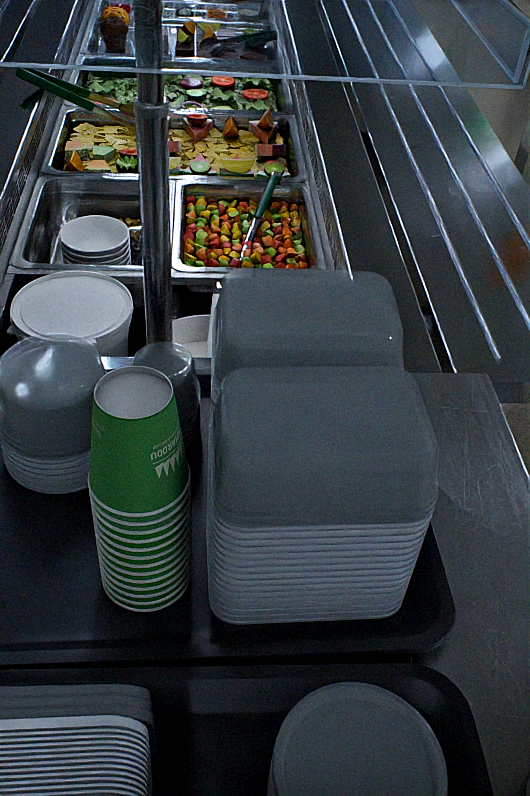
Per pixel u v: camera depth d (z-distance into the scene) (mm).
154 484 559
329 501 564
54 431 703
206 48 2088
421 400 890
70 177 1502
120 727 469
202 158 1607
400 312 1082
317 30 1942
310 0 2123
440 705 605
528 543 748
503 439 852
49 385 716
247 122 1777
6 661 602
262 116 1743
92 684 595
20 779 442
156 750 579
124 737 465
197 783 563
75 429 711
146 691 599
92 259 1308
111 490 562
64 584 678
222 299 715
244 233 1465
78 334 1132
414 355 1013
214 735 590
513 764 592
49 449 714
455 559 729
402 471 558
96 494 578
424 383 912
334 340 678
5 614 653
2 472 766
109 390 546
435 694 609
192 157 1656
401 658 650
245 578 616
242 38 2119
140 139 748
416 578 700
